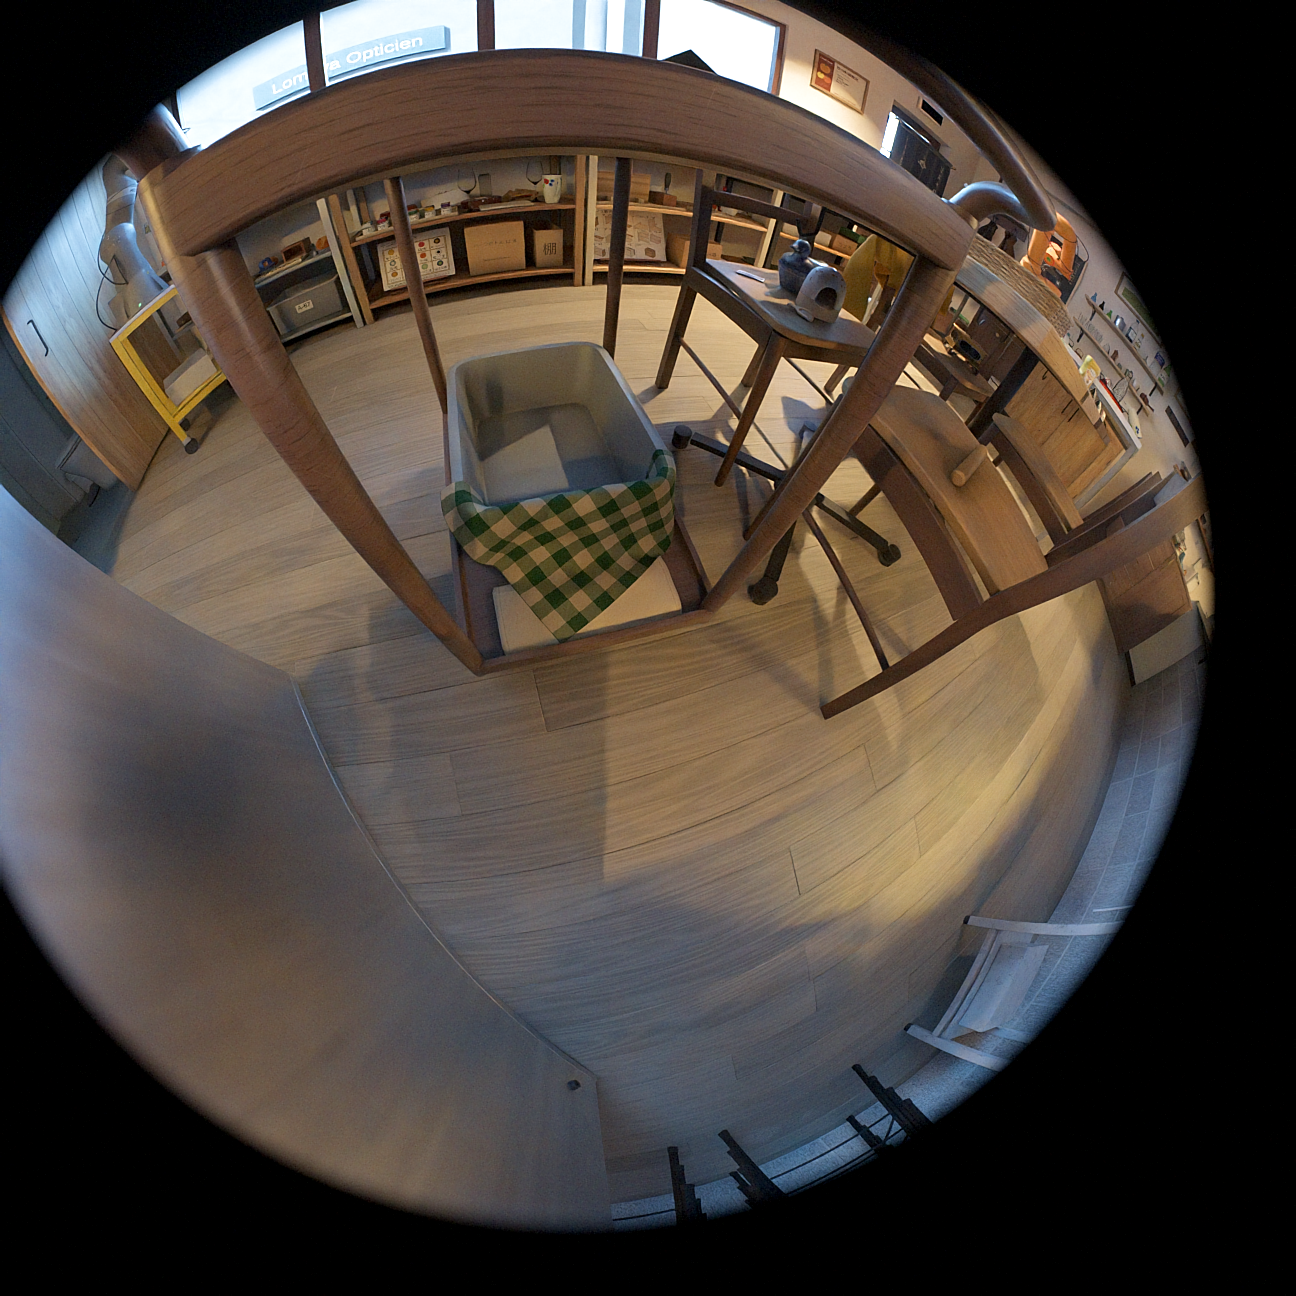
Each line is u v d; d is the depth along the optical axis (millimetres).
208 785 263
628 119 54
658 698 669
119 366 659
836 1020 317
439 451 932
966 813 504
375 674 677
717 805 582
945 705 635
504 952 460
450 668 687
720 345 1235
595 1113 193
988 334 1241
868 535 773
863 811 552
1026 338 88
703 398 1057
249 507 867
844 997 348
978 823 482
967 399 1451
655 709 660
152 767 193
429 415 1002
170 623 331
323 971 208
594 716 654
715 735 638
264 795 350
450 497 514
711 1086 272
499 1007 373
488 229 1152
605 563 627
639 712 658
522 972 442
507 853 546
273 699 517
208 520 853
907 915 418
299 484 896
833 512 797
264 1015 101
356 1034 157
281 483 902
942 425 408
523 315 1304
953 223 58
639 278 1564
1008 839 430
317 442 154
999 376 1329
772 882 509
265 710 474
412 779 595
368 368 1154
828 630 727
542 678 683
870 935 417
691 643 715
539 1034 358
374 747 615
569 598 593
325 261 1291
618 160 347
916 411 412
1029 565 290
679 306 780
